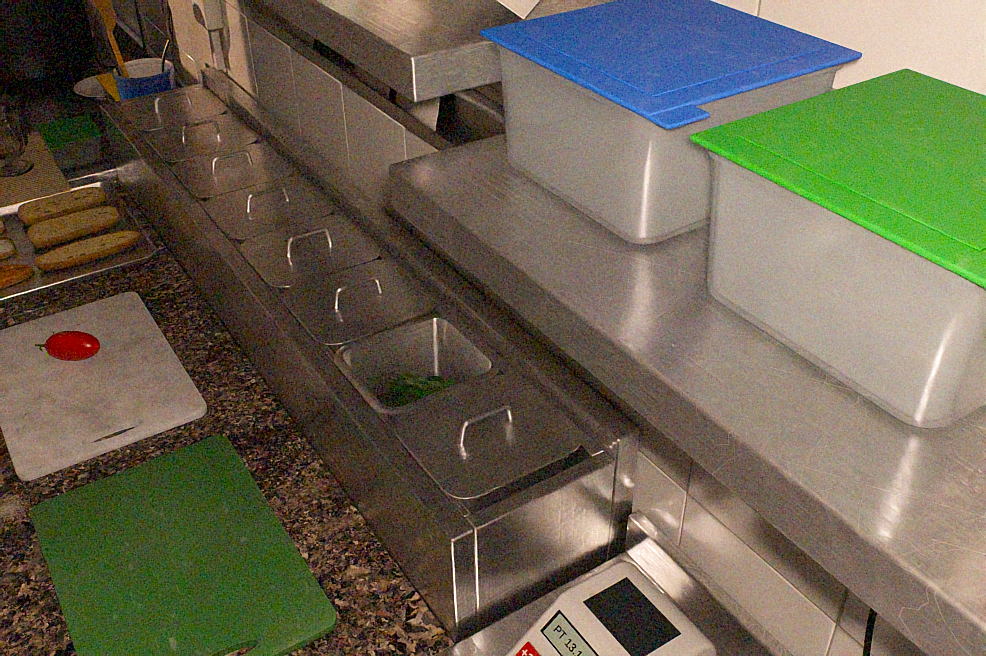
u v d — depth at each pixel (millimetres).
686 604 1051
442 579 1019
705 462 463
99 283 1668
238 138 1758
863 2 647
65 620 1069
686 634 887
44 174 1978
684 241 580
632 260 562
